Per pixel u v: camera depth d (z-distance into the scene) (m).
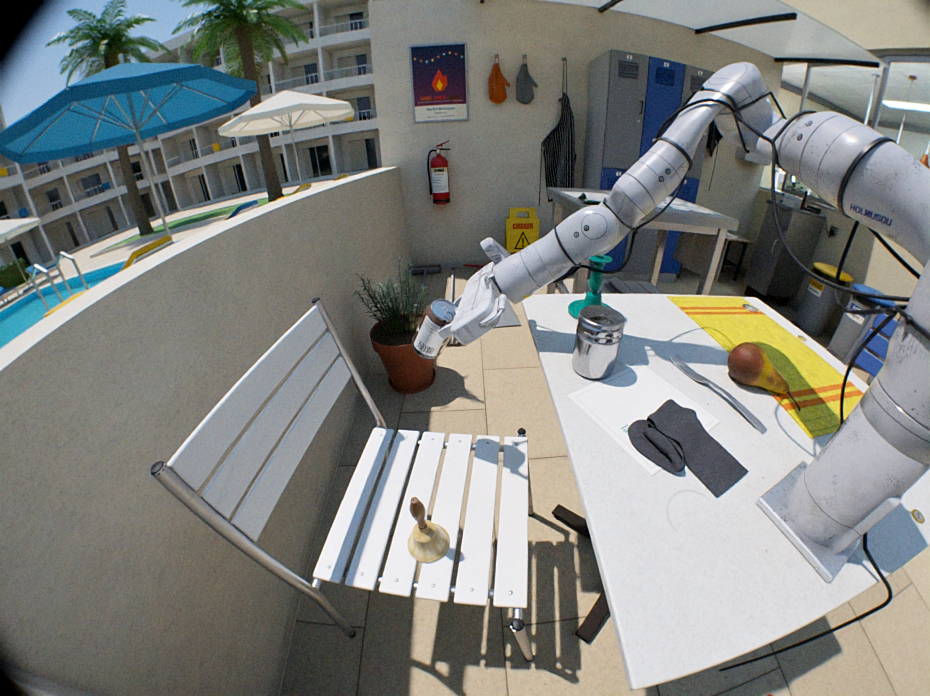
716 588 0.237
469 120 2.294
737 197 2.693
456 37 1.894
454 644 0.740
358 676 0.653
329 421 1.189
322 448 1.110
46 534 0.206
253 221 0.721
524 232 2.613
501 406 1.513
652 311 0.679
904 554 0.206
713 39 1.832
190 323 0.526
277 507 0.786
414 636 0.753
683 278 2.895
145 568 0.351
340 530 0.584
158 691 0.285
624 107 1.899
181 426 0.491
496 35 1.900
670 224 1.073
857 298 1.555
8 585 0.137
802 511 0.256
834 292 0.260
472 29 1.864
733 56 1.898
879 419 0.180
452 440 0.781
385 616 0.793
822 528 0.232
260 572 0.657
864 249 1.644
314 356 0.604
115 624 0.264
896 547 0.216
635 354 0.544
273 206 0.869
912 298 0.152
